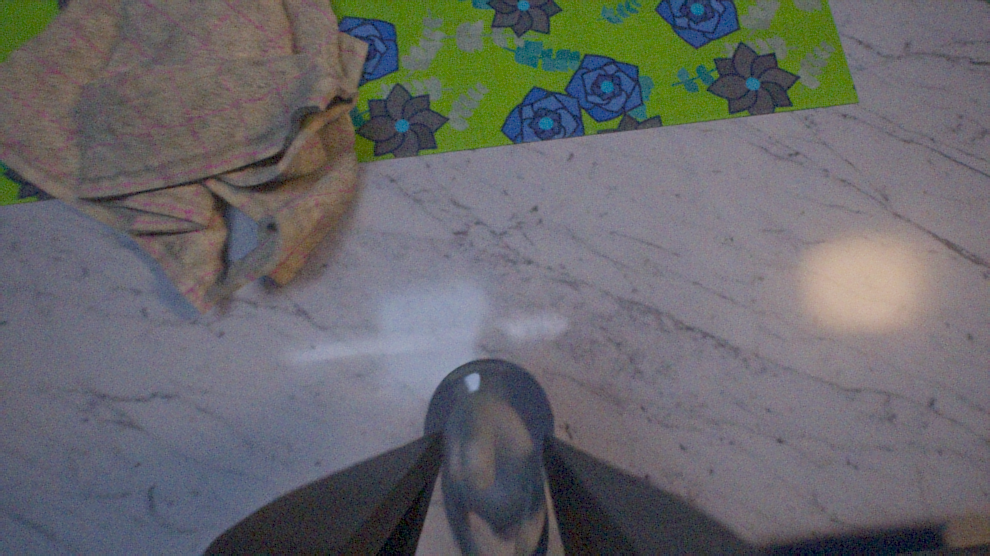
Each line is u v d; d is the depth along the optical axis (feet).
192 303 0.783
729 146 0.887
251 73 0.737
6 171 0.906
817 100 0.898
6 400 0.821
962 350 0.802
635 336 0.819
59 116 0.852
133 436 0.804
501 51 0.935
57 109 0.849
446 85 0.922
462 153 0.897
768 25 0.933
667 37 0.933
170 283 0.857
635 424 0.789
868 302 0.822
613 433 0.787
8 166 0.908
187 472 0.790
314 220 0.741
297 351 0.827
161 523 0.774
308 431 0.799
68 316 0.849
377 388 0.811
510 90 0.917
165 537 0.770
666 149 0.889
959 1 0.940
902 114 0.893
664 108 0.902
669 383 0.802
